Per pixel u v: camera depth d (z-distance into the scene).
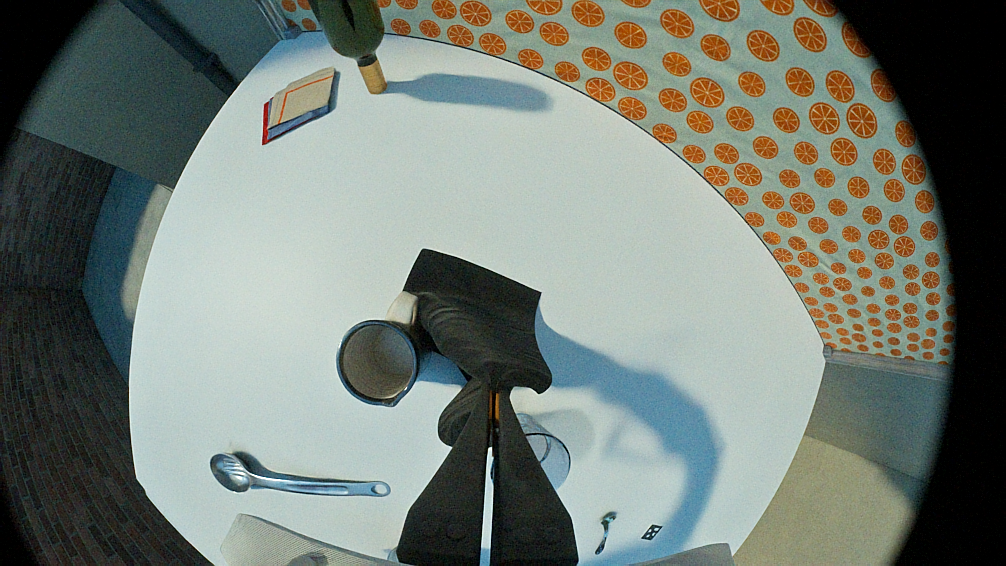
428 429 0.349
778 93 0.098
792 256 0.285
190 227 0.339
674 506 0.354
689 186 0.333
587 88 0.311
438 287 0.334
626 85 0.264
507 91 0.329
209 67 0.486
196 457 0.357
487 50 0.315
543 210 0.337
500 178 0.336
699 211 0.334
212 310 0.345
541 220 0.338
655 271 0.339
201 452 0.356
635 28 0.163
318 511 0.357
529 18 0.222
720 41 0.103
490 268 0.341
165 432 0.357
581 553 0.358
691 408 0.347
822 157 0.102
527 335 0.256
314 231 0.340
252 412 0.351
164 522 0.676
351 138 0.334
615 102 0.309
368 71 0.276
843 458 0.566
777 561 0.685
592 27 0.196
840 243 0.154
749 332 0.341
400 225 0.339
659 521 0.356
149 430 0.358
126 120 0.325
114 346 1.132
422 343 0.280
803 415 0.348
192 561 0.625
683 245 0.337
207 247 0.341
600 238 0.338
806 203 0.181
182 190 0.336
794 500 0.891
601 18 0.175
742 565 0.994
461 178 0.336
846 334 0.236
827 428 0.695
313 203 0.338
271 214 0.339
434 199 0.338
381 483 0.351
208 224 0.339
